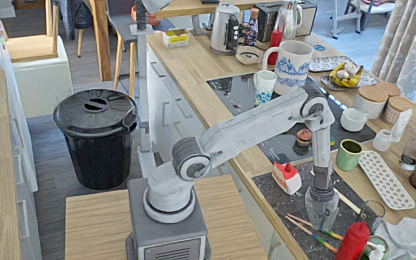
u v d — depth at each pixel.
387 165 1.487
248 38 2.123
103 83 3.423
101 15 3.096
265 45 2.236
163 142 2.397
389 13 5.526
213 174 1.717
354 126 1.601
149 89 2.569
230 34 2.014
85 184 2.424
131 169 2.613
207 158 0.851
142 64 1.200
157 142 2.537
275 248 1.318
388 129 1.678
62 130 2.114
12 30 4.078
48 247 2.092
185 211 0.901
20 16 4.368
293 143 1.537
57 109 2.244
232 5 2.030
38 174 2.503
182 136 1.915
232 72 1.953
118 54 2.893
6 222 1.133
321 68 2.058
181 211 0.897
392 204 1.318
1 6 4.239
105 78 3.437
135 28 1.134
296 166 1.433
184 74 1.896
